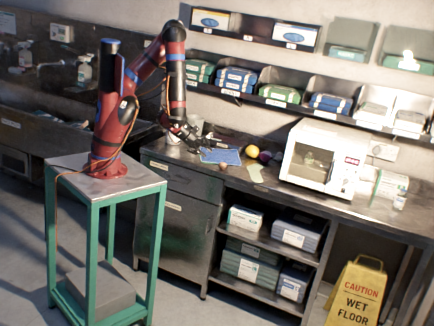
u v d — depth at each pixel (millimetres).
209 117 2683
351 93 2256
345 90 2264
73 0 2842
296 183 2101
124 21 2725
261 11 2333
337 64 2251
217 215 2265
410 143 2221
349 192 2023
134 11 2671
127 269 2711
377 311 2231
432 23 2009
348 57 2087
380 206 2053
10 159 2802
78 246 2868
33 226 3015
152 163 2340
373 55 2162
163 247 2505
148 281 2147
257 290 2392
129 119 1806
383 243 2457
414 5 2017
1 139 2783
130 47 2676
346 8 2146
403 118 1992
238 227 2347
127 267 2730
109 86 1739
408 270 2444
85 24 2767
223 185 2204
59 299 2195
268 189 2083
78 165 1940
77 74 2929
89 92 2934
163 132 2858
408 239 1887
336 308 2297
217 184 2201
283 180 2188
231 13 2321
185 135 2046
